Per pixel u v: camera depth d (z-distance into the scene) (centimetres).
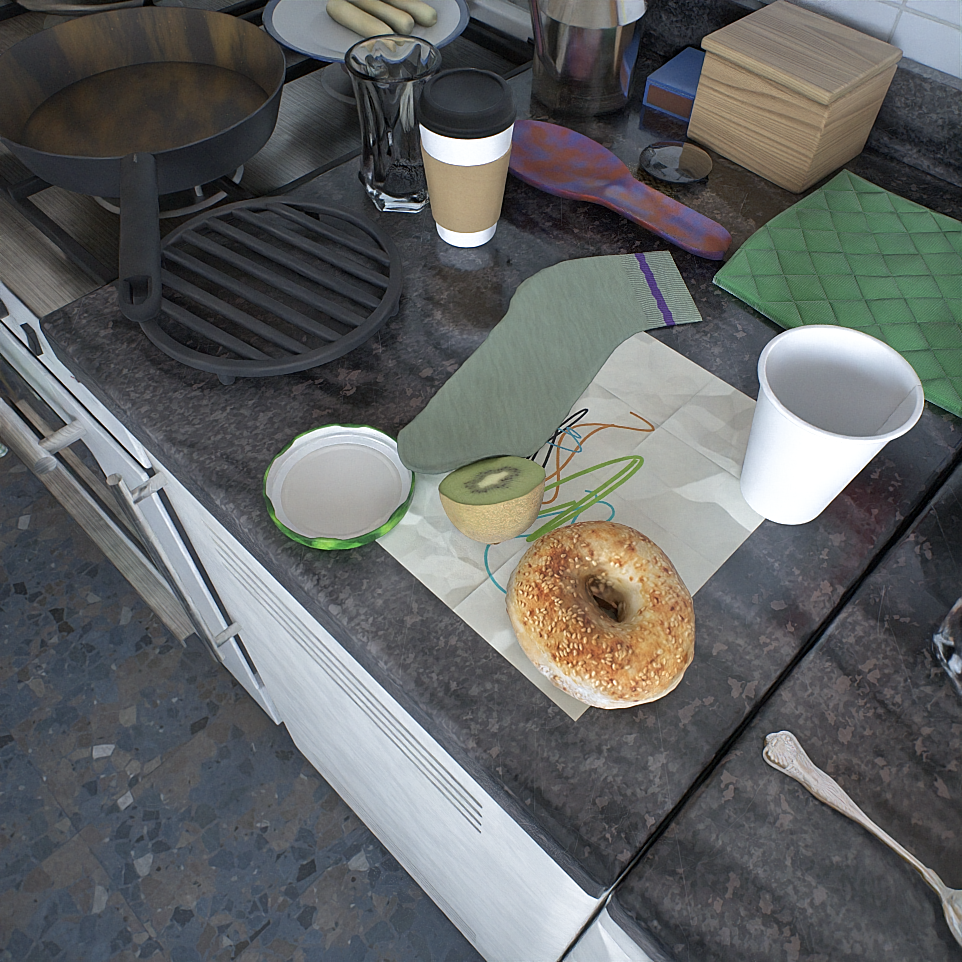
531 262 58.8
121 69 74.3
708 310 56.1
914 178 66.0
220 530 61.8
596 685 37.2
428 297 56.4
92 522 129.1
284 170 73.8
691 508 46.1
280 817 121.3
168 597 121.4
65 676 133.8
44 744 127.1
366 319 52.4
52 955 110.2
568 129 67.1
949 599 42.9
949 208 63.7
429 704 39.1
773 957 32.9
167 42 74.6
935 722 38.9
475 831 59.0
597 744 38.0
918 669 40.5
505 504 40.5
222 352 52.8
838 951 33.1
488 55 87.1
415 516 45.4
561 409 50.0
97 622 139.7
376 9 78.5
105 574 145.4
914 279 57.4
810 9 67.4
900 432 37.6
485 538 41.7
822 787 36.8
